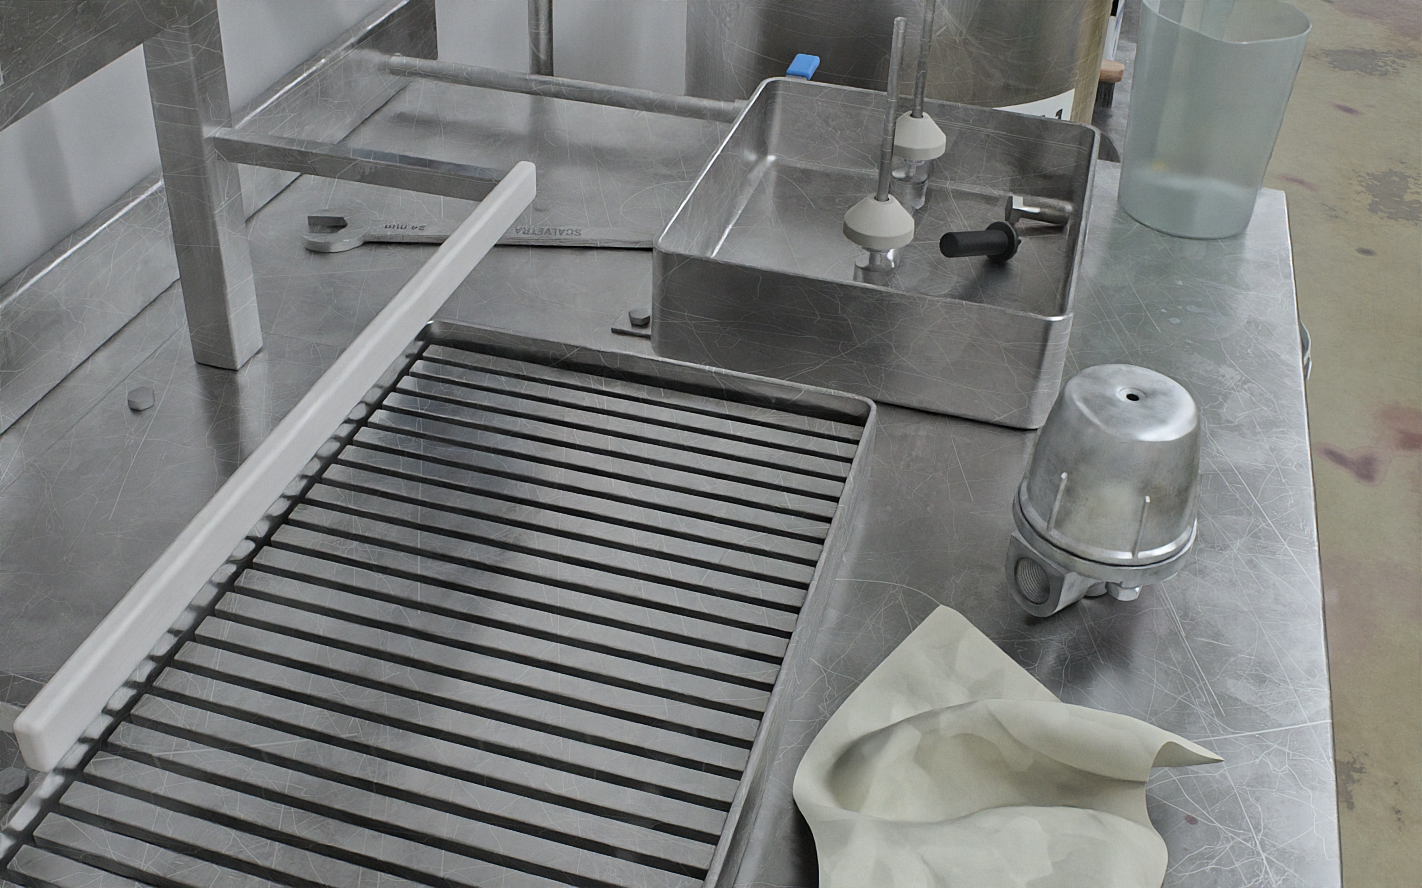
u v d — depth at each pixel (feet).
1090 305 3.179
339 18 3.686
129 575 2.299
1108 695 2.222
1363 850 5.571
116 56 2.221
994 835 1.828
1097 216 3.530
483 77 3.836
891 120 2.769
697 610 2.191
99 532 2.381
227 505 1.700
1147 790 2.069
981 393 2.755
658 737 1.981
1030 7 4.158
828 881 1.758
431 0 4.058
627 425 2.567
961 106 3.413
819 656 2.272
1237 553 2.509
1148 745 1.876
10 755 1.985
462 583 2.219
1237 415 2.855
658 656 2.108
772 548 2.312
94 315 2.859
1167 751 1.925
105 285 2.876
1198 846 1.989
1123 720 1.921
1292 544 2.533
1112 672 2.263
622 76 6.037
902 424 2.787
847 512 2.379
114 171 2.916
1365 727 6.112
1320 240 9.769
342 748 1.942
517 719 2.008
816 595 2.179
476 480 2.425
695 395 2.650
